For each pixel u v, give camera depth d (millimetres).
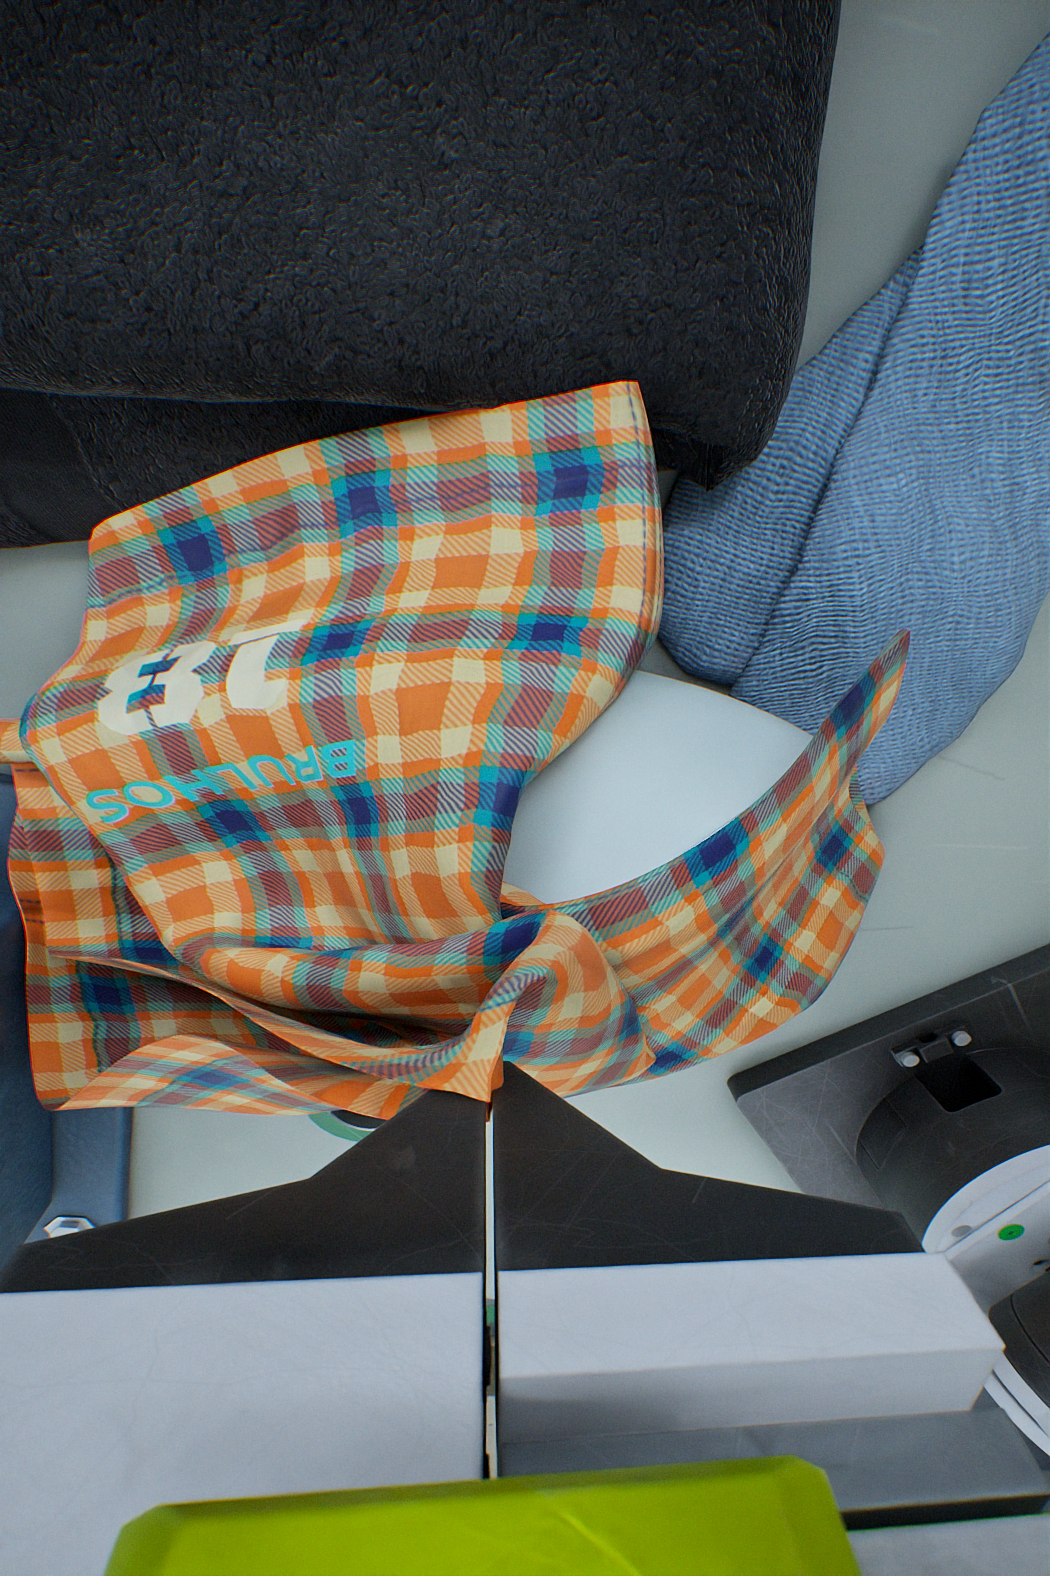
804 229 180
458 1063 123
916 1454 71
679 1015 240
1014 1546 57
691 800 179
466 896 175
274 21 153
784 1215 86
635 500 184
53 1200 317
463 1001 194
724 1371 67
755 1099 329
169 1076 239
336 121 160
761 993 261
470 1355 66
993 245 194
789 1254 81
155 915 226
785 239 177
